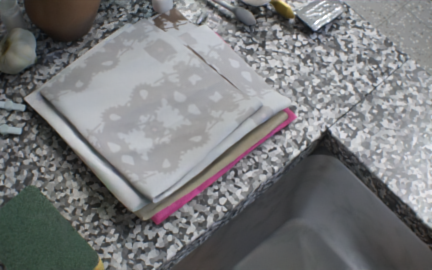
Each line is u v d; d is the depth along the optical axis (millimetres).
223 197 526
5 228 475
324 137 575
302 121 565
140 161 519
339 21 627
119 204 522
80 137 537
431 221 512
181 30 612
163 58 580
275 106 550
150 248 502
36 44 612
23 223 478
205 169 531
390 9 1819
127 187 505
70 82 574
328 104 574
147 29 610
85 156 523
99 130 536
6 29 606
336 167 589
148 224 513
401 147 551
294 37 615
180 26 616
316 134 558
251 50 606
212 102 555
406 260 579
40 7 552
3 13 579
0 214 482
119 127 541
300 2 640
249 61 599
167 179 504
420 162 542
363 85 586
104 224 513
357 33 619
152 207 505
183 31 611
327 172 607
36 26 583
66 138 535
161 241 505
